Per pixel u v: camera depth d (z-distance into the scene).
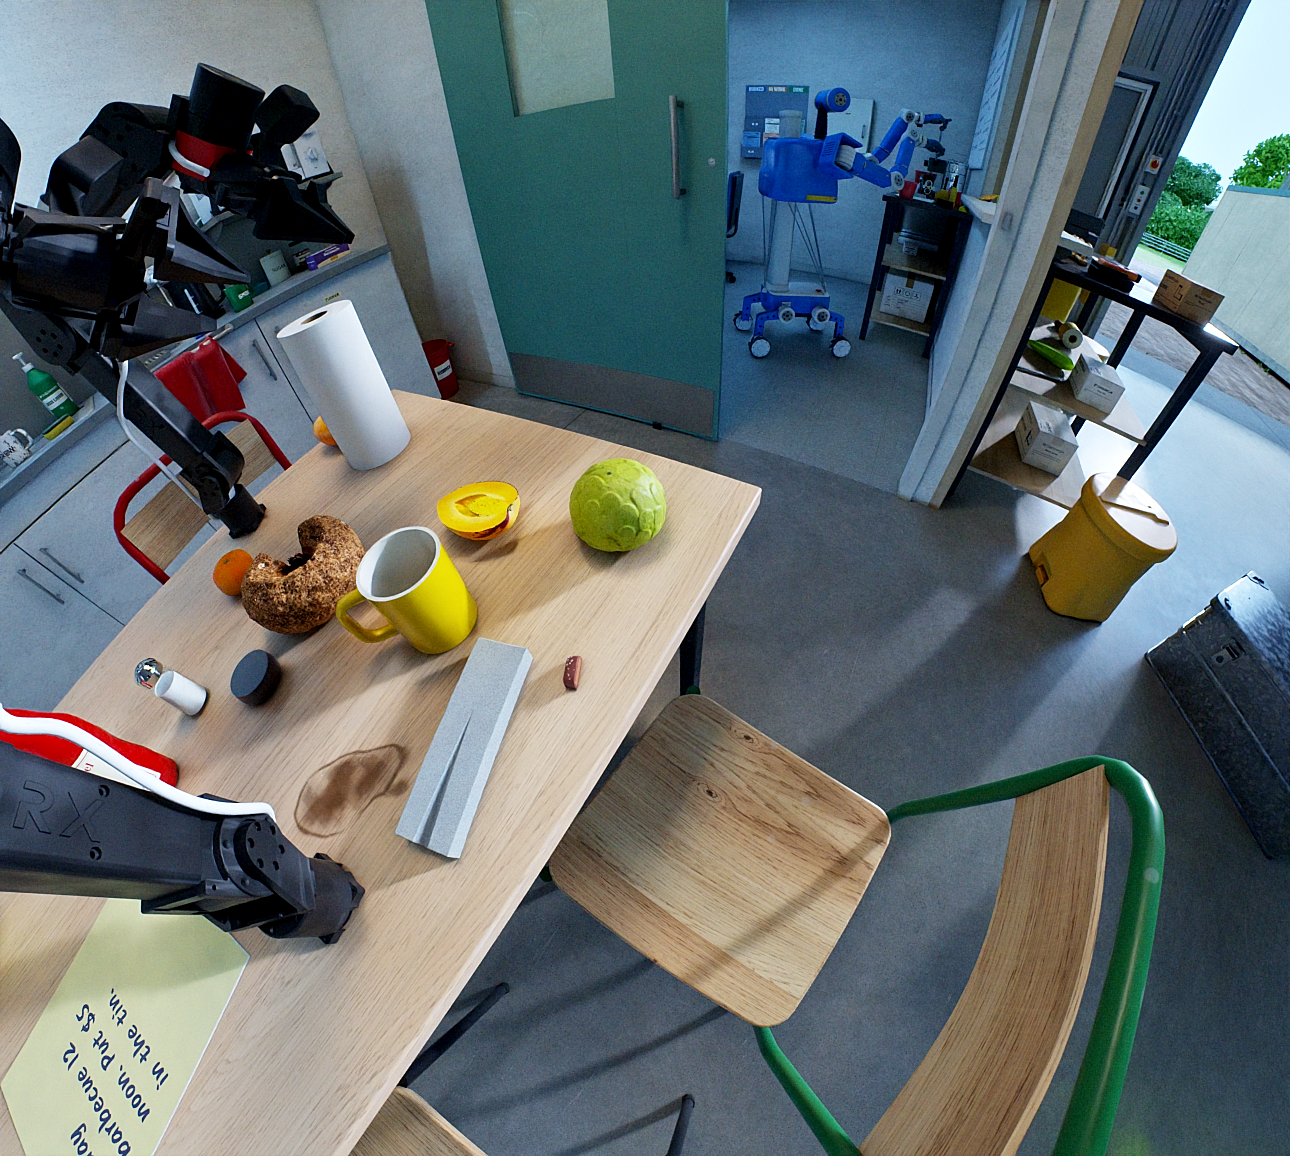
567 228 1.326
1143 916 0.134
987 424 1.262
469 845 0.282
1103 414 1.033
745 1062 0.577
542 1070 0.574
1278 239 2.813
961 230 1.684
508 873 0.270
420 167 1.367
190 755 0.311
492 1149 0.457
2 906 0.171
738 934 0.436
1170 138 1.257
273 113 0.205
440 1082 0.538
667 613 0.406
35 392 0.677
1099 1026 0.111
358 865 0.266
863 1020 0.602
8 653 0.607
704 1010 0.654
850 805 0.526
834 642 1.181
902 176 1.504
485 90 0.994
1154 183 1.486
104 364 0.279
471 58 0.909
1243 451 1.806
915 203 1.702
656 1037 0.621
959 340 1.037
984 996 0.206
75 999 0.145
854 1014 0.614
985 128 1.449
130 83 0.567
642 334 1.542
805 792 0.544
